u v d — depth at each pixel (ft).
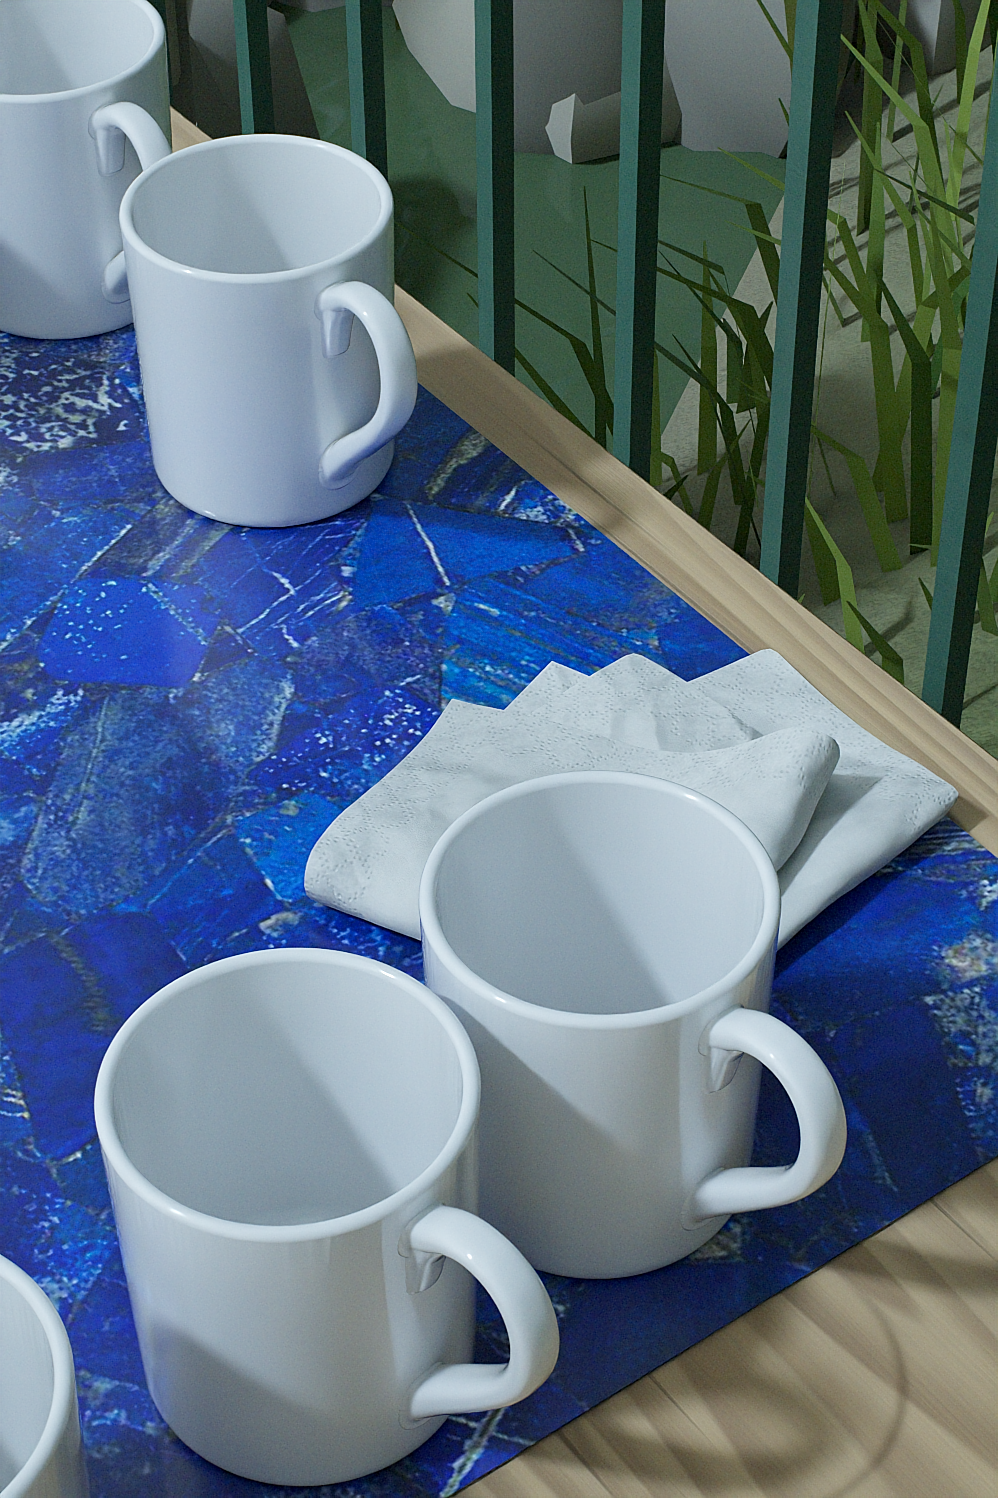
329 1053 2.245
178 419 2.995
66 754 2.808
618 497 3.103
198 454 3.010
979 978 2.587
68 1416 1.889
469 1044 2.116
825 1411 2.260
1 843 2.719
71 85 3.371
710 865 2.328
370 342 2.965
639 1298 2.335
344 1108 2.282
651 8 4.500
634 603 2.968
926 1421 2.252
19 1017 2.560
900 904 2.654
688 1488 2.210
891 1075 2.505
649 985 2.457
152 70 3.168
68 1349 1.923
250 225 3.098
